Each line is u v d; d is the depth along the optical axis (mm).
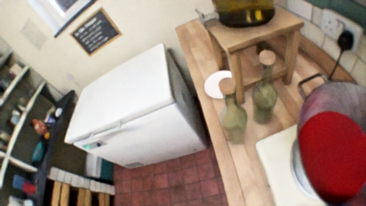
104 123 802
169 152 1231
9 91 787
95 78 1371
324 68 367
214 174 1166
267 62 239
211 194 1070
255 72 522
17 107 954
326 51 334
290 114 372
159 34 1134
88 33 1003
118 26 1022
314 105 222
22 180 696
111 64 1283
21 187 662
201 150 1295
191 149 1240
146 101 742
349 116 183
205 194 1091
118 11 929
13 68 876
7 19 633
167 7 966
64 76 1258
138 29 1073
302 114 210
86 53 1131
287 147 281
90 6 846
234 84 238
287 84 425
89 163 1454
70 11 918
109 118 802
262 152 307
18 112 938
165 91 724
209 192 1088
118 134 909
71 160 1467
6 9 567
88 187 1151
